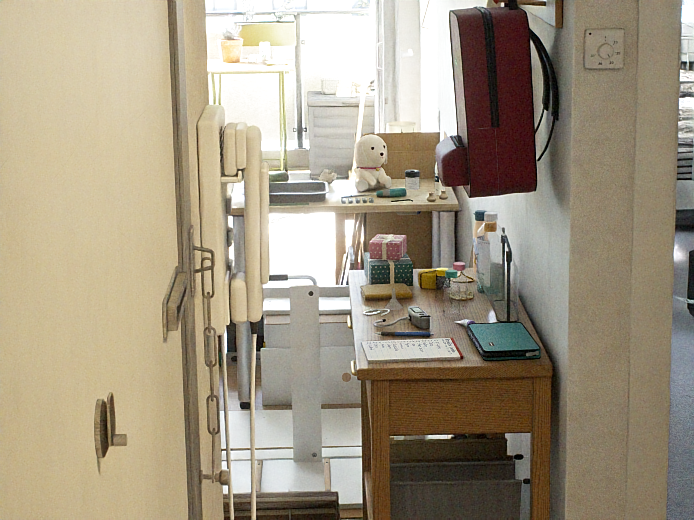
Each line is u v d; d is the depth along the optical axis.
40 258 0.700
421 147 6.390
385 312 3.899
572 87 3.280
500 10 3.469
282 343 5.633
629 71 3.273
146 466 1.103
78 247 0.811
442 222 5.483
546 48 3.629
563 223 3.428
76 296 0.801
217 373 1.827
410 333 3.718
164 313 1.230
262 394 5.641
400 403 3.525
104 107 0.921
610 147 3.308
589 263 3.362
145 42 1.152
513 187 3.474
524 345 3.553
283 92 9.655
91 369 0.848
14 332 0.637
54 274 0.736
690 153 7.334
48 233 0.722
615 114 3.292
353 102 9.761
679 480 4.891
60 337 0.749
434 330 3.767
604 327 3.395
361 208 5.445
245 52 10.222
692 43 9.361
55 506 0.727
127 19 1.044
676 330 6.507
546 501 3.577
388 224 6.038
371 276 4.167
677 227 8.419
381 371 3.483
